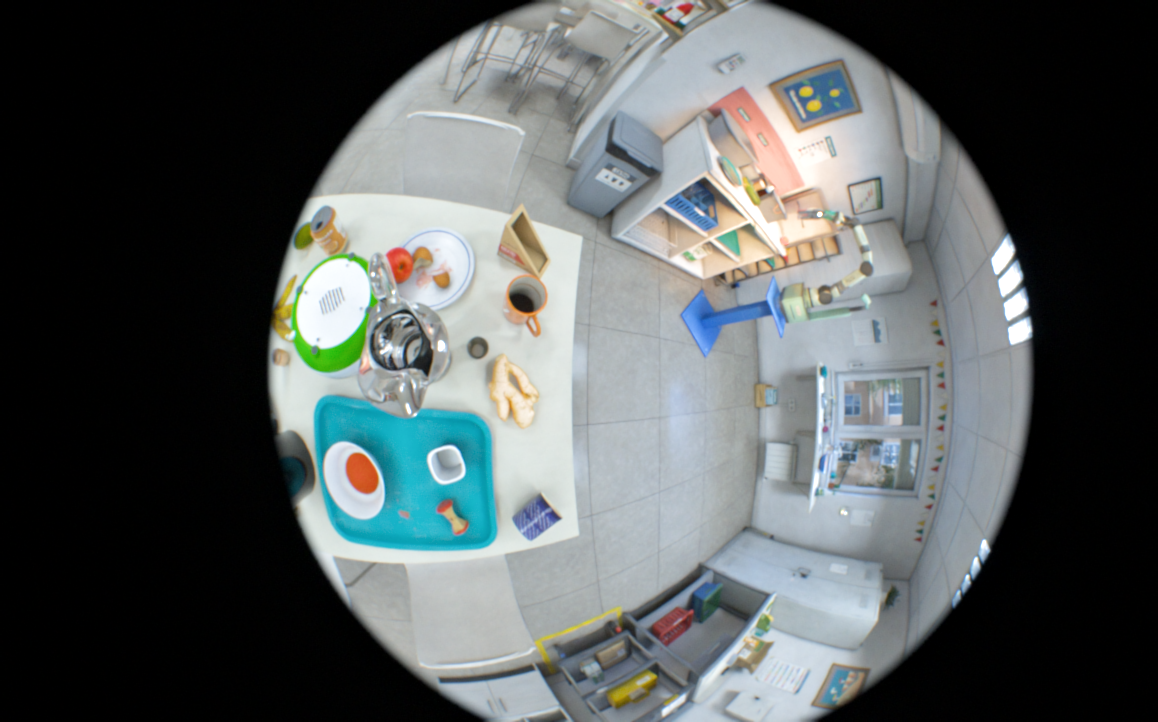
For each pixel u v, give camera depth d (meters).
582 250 1.361
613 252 1.524
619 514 1.429
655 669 0.864
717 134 0.840
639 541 1.521
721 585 1.664
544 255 0.490
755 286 2.515
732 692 0.631
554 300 0.512
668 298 1.871
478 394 0.392
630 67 0.755
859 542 1.667
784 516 2.515
